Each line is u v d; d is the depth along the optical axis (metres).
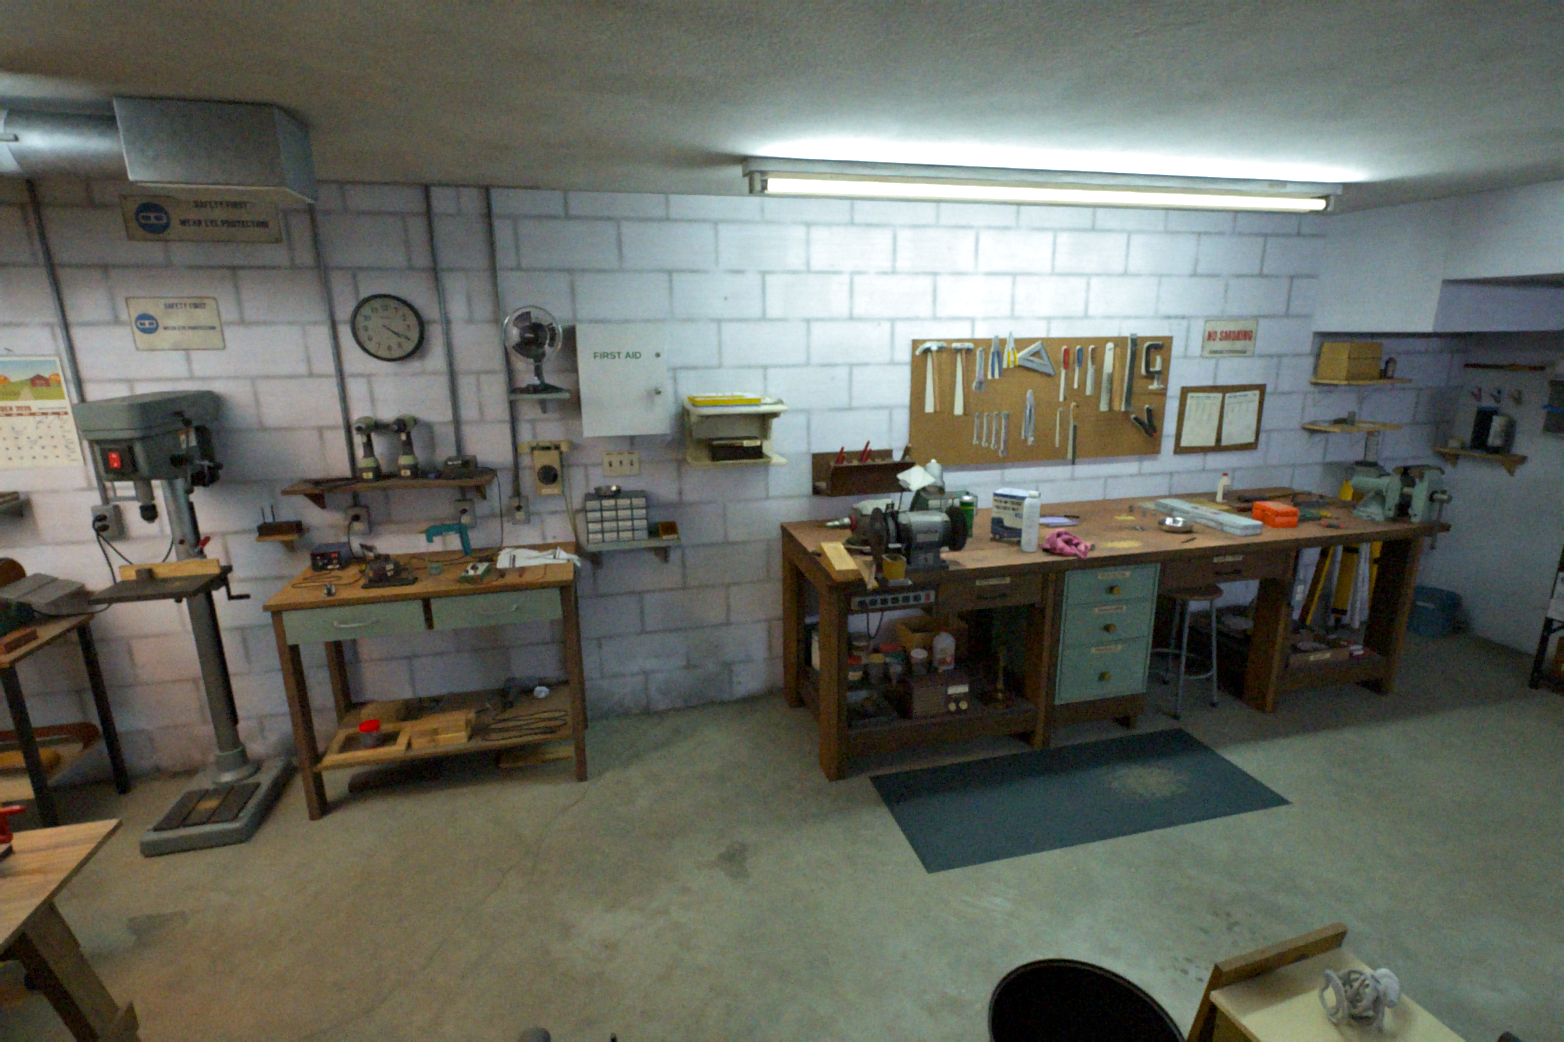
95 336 2.809
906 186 2.658
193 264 2.830
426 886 2.550
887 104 1.922
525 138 2.230
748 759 3.283
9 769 2.772
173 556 3.042
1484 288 3.550
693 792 3.053
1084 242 3.684
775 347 3.436
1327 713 3.625
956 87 1.790
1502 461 4.219
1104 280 3.758
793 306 3.413
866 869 2.611
